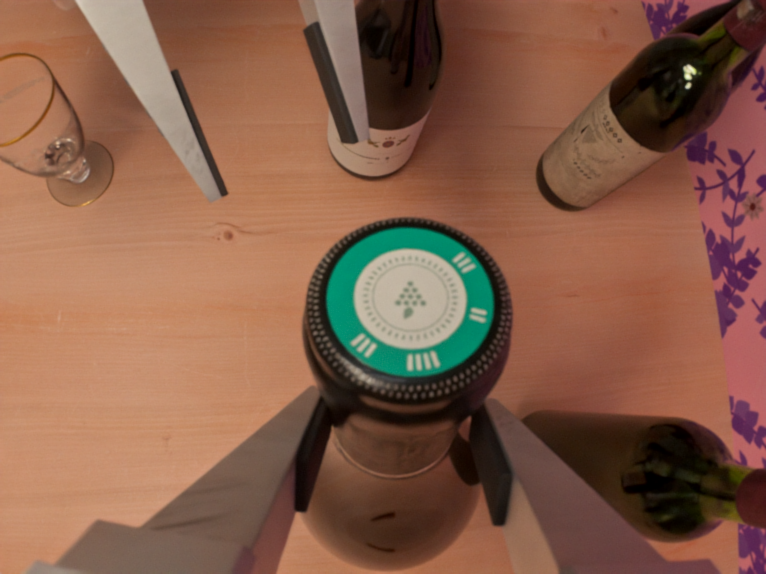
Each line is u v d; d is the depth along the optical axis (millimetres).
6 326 407
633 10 575
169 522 55
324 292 69
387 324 67
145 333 423
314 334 67
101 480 393
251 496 62
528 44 538
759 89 419
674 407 473
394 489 129
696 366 485
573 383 464
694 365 485
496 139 506
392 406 64
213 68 482
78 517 383
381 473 113
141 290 430
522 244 486
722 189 485
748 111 437
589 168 409
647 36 568
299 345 439
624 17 569
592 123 381
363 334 66
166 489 399
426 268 71
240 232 452
